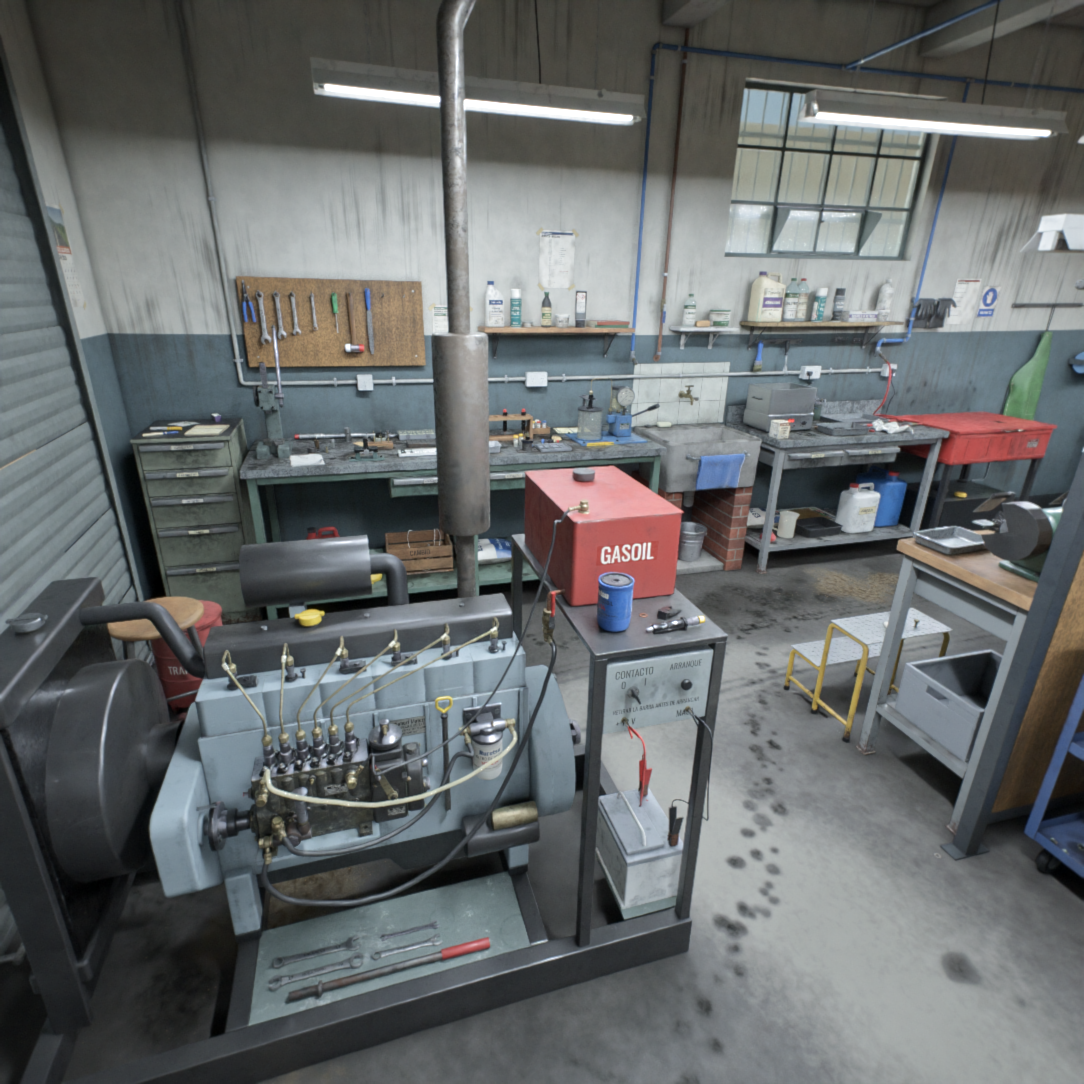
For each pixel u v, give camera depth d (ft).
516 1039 5.218
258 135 10.180
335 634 5.305
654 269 12.701
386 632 5.413
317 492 12.385
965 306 15.090
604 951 5.570
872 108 8.257
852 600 12.652
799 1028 5.348
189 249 10.448
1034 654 6.074
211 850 4.757
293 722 5.127
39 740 4.402
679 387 13.736
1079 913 6.418
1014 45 13.185
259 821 4.787
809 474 15.569
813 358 14.446
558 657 10.496
